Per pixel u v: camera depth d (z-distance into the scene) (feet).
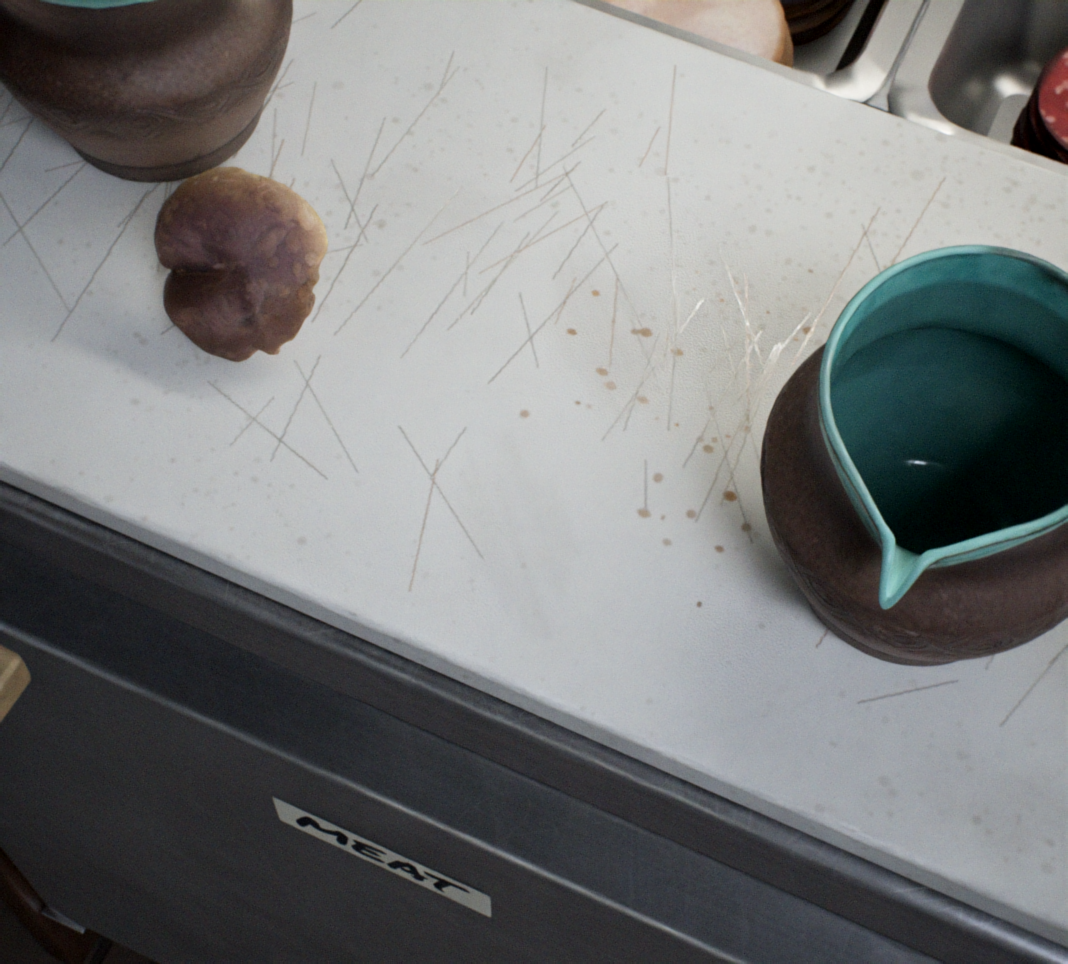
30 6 1.741
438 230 1.965
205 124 1.859
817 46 2.631
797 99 2.054
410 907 2.636
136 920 3.757
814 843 1.703
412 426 1.850
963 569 1.507
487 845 2.235
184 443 1.838
